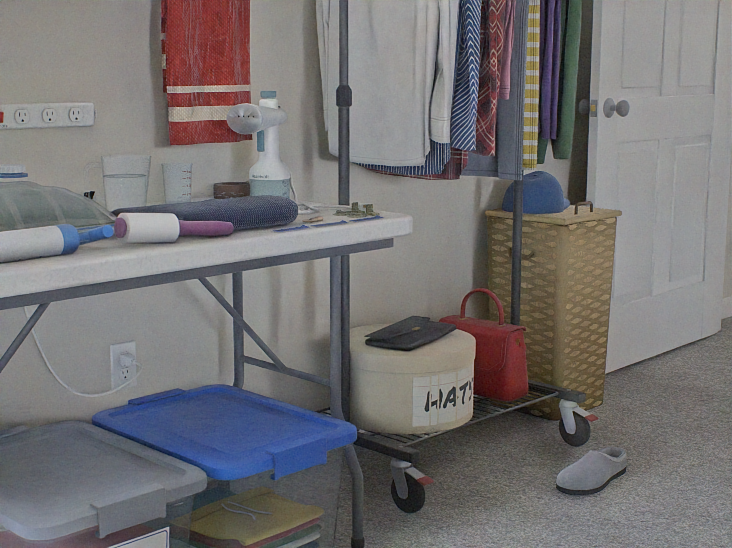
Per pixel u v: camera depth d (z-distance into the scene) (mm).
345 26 2718
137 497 2052
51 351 2621
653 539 2626
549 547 2581
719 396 3750
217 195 2769
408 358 2842
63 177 2587
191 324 2895
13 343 2177
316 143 3119
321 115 3119
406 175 3023
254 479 2995
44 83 2524
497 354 3138
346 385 2871
